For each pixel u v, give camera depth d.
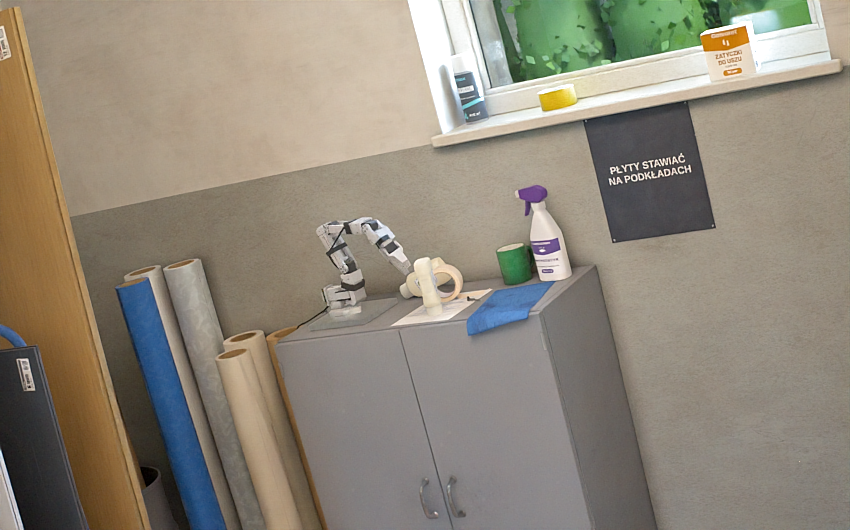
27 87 2.972
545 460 3.542
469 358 3.556
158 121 4.293
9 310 3.140
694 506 3.843
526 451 3.560
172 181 4.335
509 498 3.625
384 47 3.866
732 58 3.456
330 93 3.987
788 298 3.548
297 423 3.868
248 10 4.030
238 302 4.354
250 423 4.059
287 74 4.033
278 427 4.257
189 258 4.392
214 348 4.303
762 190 3.498
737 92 3.454
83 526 2.962
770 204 3.499
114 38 4.279
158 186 4.366
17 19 2.961
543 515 3.593
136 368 4.632
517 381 3.512
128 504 3.098
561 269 3.683
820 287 3.501
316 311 4.229
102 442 3.092
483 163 3.833
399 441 3.729
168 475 4.710
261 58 4.057
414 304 3.858
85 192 4.512
